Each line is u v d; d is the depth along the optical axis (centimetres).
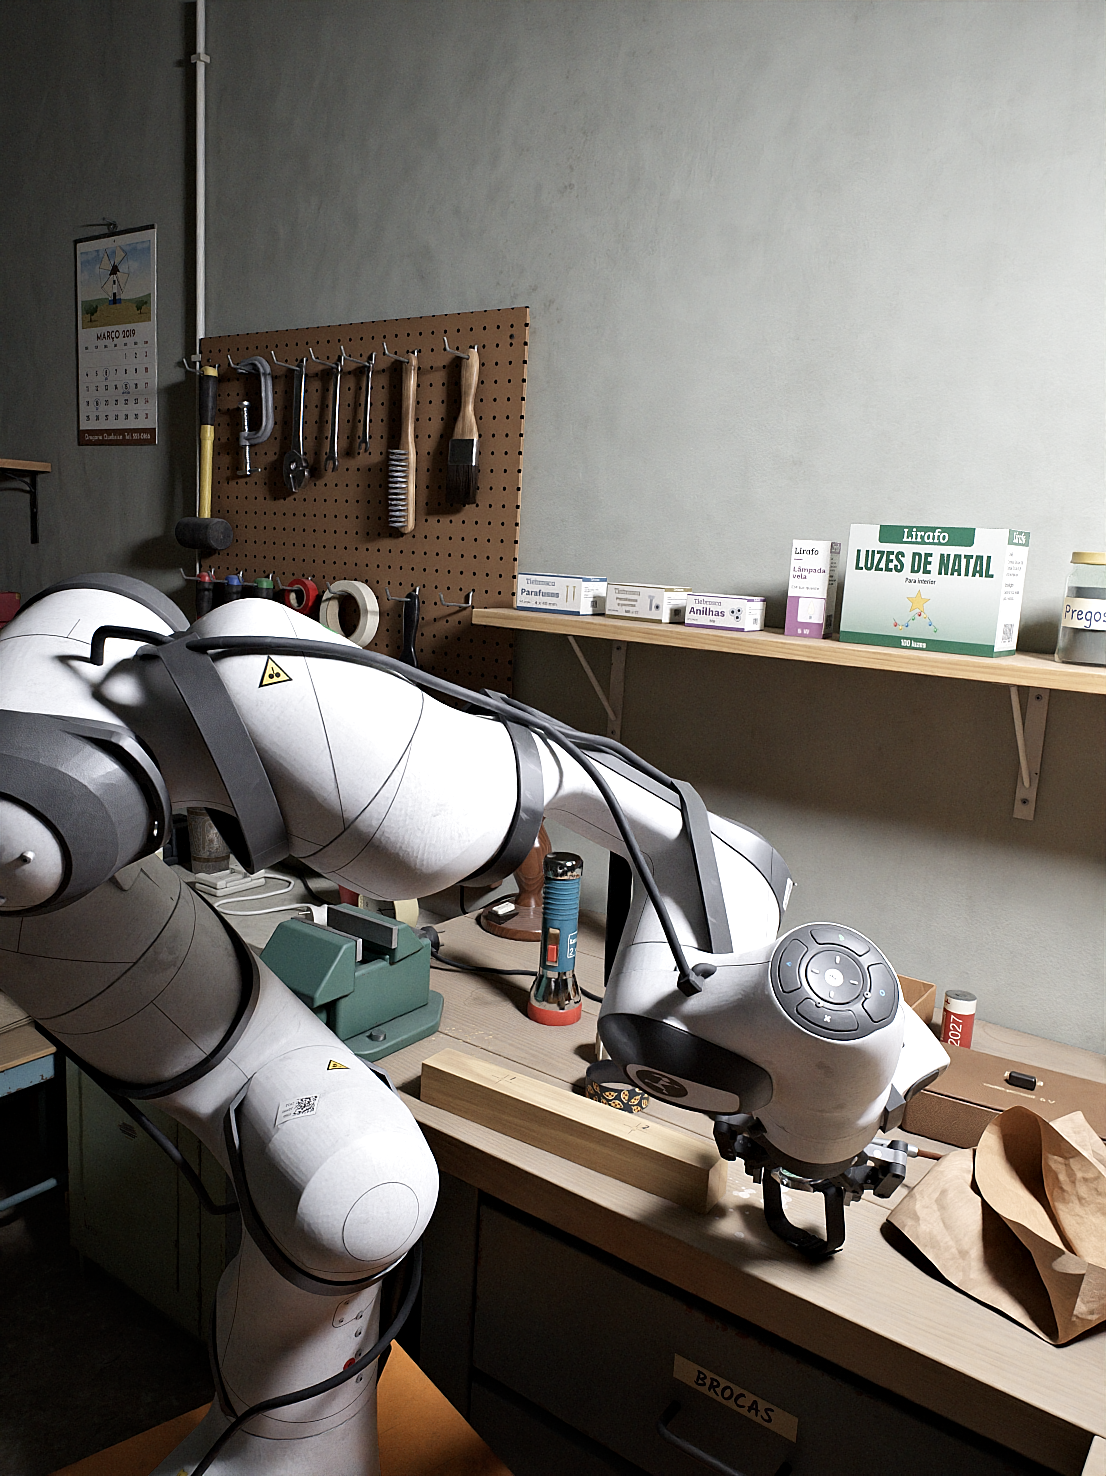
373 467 179.0
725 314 143.0
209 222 199.1
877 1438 82.9
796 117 134.8
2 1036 207.6
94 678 52.8
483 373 164.0
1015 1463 77.4
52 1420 176.7
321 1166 63.8
